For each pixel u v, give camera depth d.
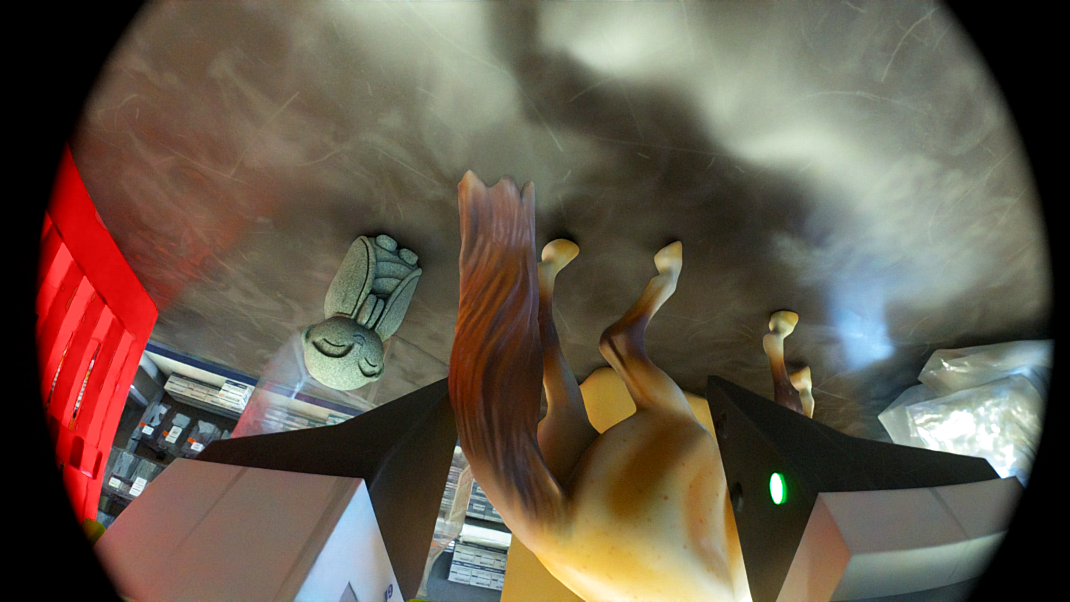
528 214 0.123
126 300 0.247
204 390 1.639
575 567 0.103
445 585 1.764
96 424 0.260
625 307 0.209
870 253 0.159
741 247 0.167
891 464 0.067
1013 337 0.182
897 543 0.051
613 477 0.106
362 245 0.188
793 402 0.168
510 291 0.111
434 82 0.131
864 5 0.094
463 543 1.777
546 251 0.174
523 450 0.103
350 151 0.156
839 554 0.054
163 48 0.126
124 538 0.053
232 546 0.055
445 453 0.107
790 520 0.069
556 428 0.137
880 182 0.134
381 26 0.118
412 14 0.114
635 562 0.098
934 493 0.058
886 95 0.111
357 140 0.152
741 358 0.230
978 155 0.117
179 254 0.225
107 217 0.206
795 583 0.065
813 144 0.128
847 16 0.098
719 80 0.118
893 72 0.106
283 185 0.174
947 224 0.141
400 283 0.190
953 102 0.107
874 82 0.109
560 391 0.146
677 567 0.097
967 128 0.112
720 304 0.197
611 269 0.188
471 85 0.130
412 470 0.086
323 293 0.236
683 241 0.169
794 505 0.068
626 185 0.152
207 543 0.055
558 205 0.164
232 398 1.552
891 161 0.127
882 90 0.110
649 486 0.105
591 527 0.101
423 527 0.092
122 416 1.549
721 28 0.107
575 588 0.110
